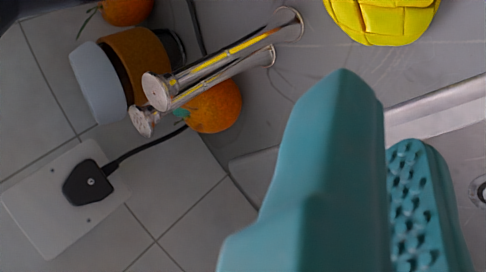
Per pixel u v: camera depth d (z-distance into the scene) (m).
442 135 0.478
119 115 0.257
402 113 0.273
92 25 0.309
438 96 0.256
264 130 0.345
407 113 0.271
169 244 0.299
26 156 0.205
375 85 0.275
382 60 0.264
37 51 0.243
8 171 0.185
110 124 0.297
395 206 0.063
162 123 0.356
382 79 0.271
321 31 0.272
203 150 0.392
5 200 0.160
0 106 0.196
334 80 0.061
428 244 0.051
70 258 0.204
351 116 0.052
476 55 0.238
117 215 0.264
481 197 0.501
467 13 0.228
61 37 0.271
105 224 0.249
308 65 0.290
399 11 0.208
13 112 0.206
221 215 0.374
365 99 0.059
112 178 0.254
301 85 0.301
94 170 0.226
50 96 0.245
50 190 0.197
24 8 0.105
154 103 0.160
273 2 0.276
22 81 0.222
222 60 0.201
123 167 0.292
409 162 0.069
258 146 0.360
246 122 0.350
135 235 0.272
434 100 0.259
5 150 0.189
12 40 0.220
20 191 0.173
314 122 0.052
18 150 0.200
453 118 0.261
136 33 0.283
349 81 0.060
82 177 0.214
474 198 0.505
